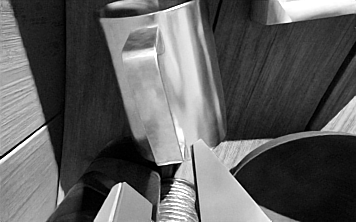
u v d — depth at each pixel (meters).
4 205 0.190
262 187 0.275
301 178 0.269
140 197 0.104
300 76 0.223
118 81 0.152
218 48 0.212
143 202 0.104
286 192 0.278
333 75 0.223
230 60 0.216
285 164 0.262
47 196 0.260
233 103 0.234
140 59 0.098
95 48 0.212
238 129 0.246
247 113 0.239
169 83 0.140
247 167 0.262
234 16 0.201
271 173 0.267
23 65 0.168
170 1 0.186
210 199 0.066
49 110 0.216
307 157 0.258
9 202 0.195
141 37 0.110
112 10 0.174
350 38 0.210
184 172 0.269
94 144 0.253
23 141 0.193
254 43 0.210
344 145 0.234
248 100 0.233
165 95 0.105
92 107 0.235
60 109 0.236
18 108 0.173
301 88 0.228
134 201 0.099
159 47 0.129
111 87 0.227
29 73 0.176
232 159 0.262
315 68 0.220
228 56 0.215
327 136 0.222
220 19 0.202
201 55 0.144
